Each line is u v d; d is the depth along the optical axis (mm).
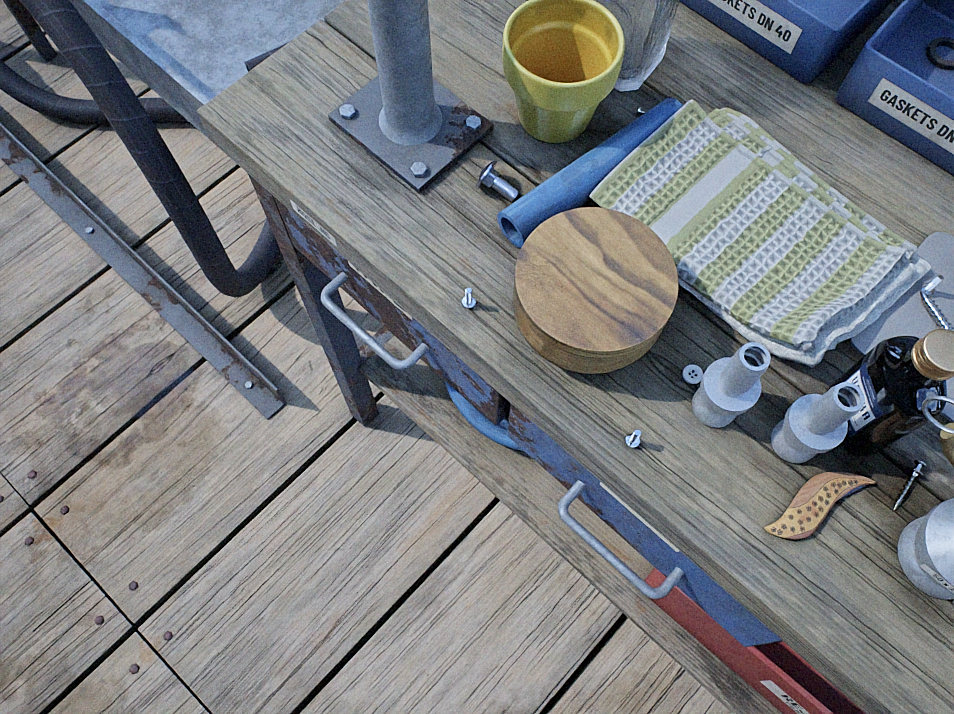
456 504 1509
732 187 697
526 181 726
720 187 697
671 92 768
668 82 773
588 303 604
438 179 725
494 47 785
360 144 734
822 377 660
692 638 1186
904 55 787
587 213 634
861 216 699
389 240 700
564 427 640
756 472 629
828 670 596
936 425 498
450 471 1532
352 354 1279
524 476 1272
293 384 1591
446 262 693
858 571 602
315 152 734
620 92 767
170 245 1704
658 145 705
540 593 1451
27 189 1747
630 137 705
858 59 719
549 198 680
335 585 1448
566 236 626
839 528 614
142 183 1761
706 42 793
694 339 671
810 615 589
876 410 574
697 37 795
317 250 849
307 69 770
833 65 785
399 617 1429
